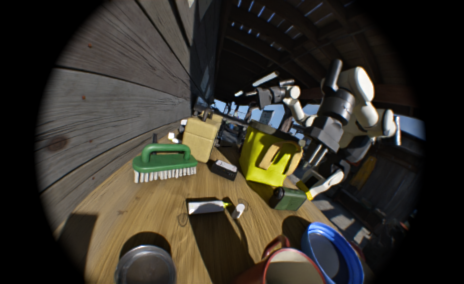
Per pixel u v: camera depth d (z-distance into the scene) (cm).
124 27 9.7
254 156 35.8
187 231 14.8
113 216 10.7
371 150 164.5
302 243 17.0
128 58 15.4
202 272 9.8
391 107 56.6
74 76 6.2
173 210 17.3
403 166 85.0
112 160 21.0
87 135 12.1
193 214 18.3
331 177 48.4
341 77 17.2
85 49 5.7
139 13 10.3
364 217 141.6
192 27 33.3
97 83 11.0
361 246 79.4
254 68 211.7
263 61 174.7
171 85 45.3
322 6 38.6
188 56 49.3
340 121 19.2
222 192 27.3
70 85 6.1
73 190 9.4
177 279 8.0
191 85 81.6
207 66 115.6
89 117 11.7
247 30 114.9
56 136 5.9
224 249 13.9
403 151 88.6
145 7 10.3
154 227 12.9
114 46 10.5
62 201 6.7
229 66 234.0
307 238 16.2
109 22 6.5
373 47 39.1
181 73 51.0
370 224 121.8
